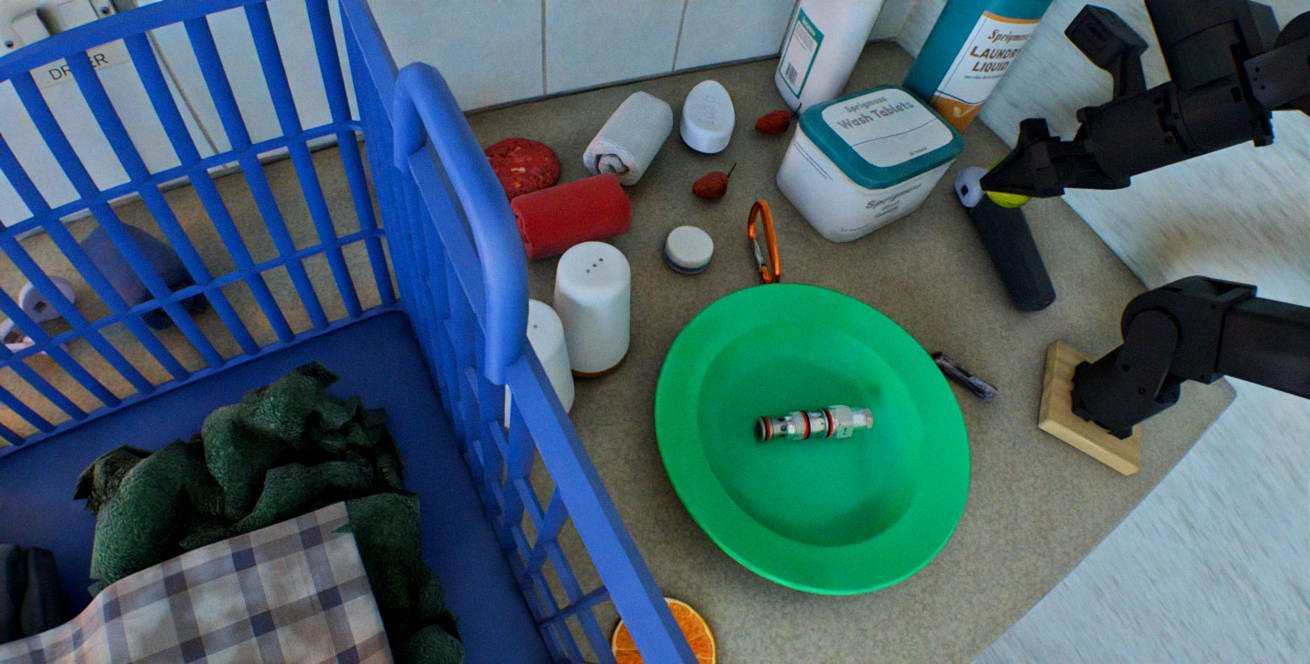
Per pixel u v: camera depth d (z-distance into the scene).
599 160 0.500
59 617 0.257
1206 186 0.490
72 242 0.253
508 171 0.483
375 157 0.280
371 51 0.207
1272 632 0.517
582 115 0.566
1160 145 0.344
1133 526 0.667
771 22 0.632
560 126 0.553
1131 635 0.704
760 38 0.646
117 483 0.271
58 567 0.280
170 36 0.355
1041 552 0.392
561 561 0.197
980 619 0.360
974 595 0.369
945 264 0.534
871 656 0.339
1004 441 0.438
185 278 0.363
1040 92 0.611
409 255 0.274
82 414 0.325
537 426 0.140
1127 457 0.429
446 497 0.349
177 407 0.347
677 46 0.600
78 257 0.259
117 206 0.437
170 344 0.373
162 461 0.271
